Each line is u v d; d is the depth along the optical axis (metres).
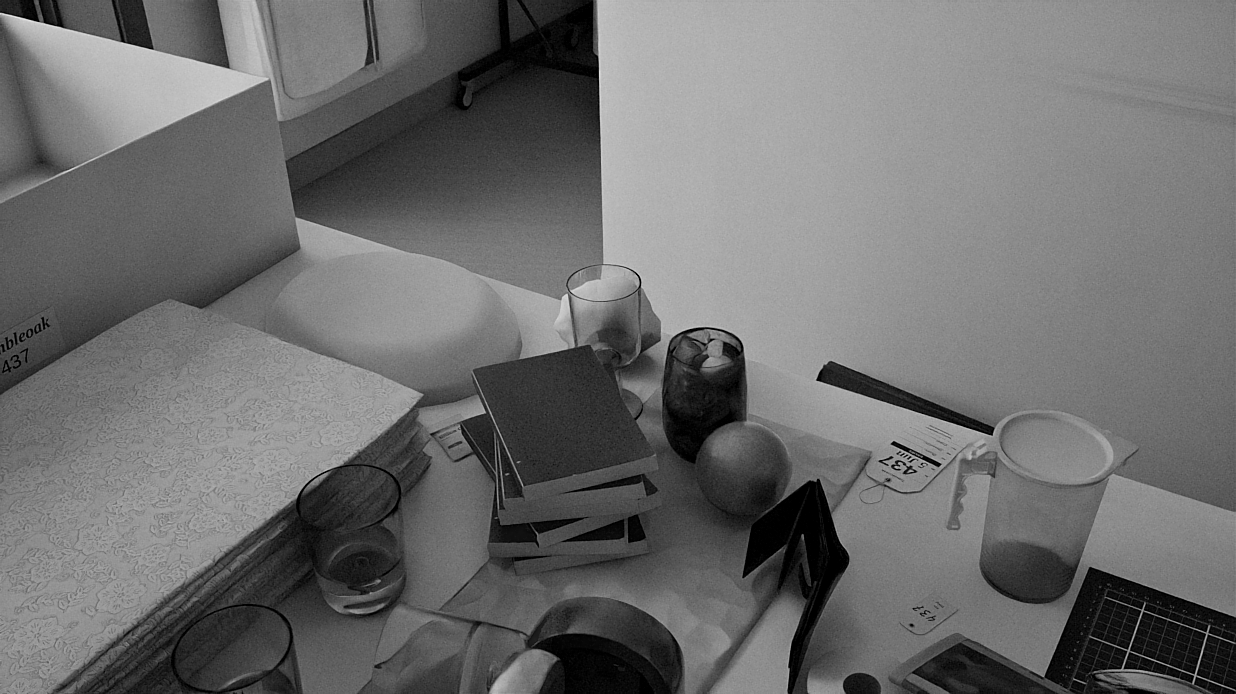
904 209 2.269
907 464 1.144
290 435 1.053
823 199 2.350
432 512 1.100
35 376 1.133
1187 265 2.040
